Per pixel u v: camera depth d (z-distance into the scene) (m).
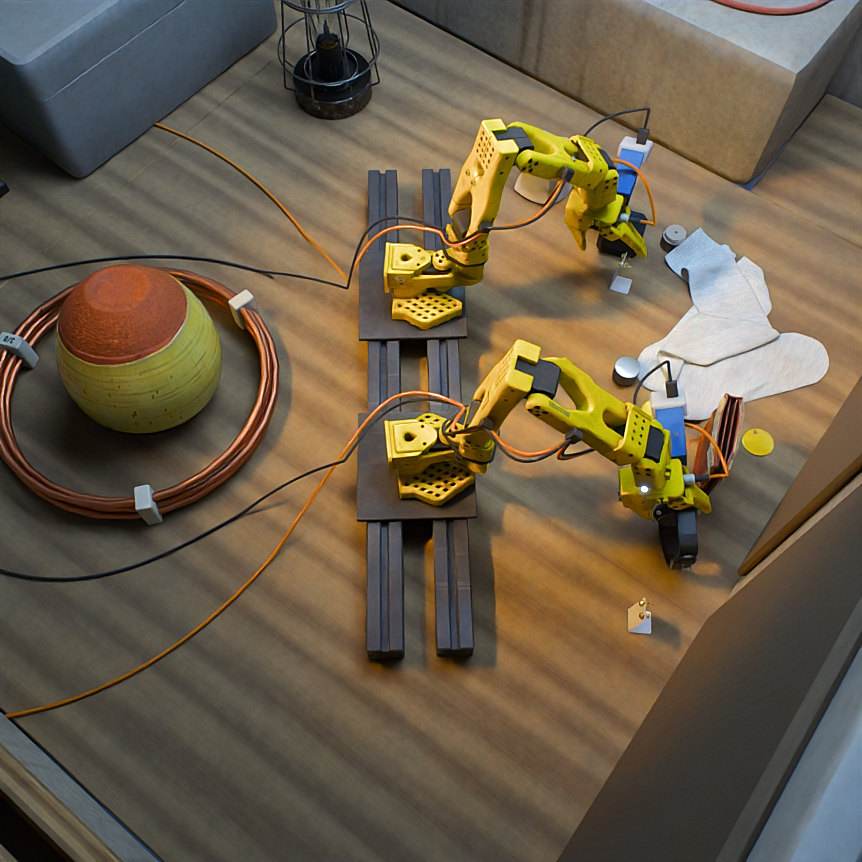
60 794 0.798
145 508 0.974
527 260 1.188
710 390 1.094
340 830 0.873
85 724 0.918
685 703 0.701
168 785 0.892
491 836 0.871
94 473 1.046
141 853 0.830
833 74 1.271
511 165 0.906
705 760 0.500
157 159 1.267
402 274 1.037
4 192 1.230
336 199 1.235
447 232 1.038
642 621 0.921
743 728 0.463
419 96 1.324
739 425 0.946
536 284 1.170
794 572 0.618
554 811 0.881
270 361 1.074
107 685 0.932
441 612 0.930
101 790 0.890
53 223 1.214
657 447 0.840
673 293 1.163
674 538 1.007
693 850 0.404
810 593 0.522
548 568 0.994
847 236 1.205
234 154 1.272
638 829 0.556
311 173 1.256
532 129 0.940
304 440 1.066
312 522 1.018
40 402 1.089
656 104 1.232
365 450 1.009
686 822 0.450
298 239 1.203
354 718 0.921
